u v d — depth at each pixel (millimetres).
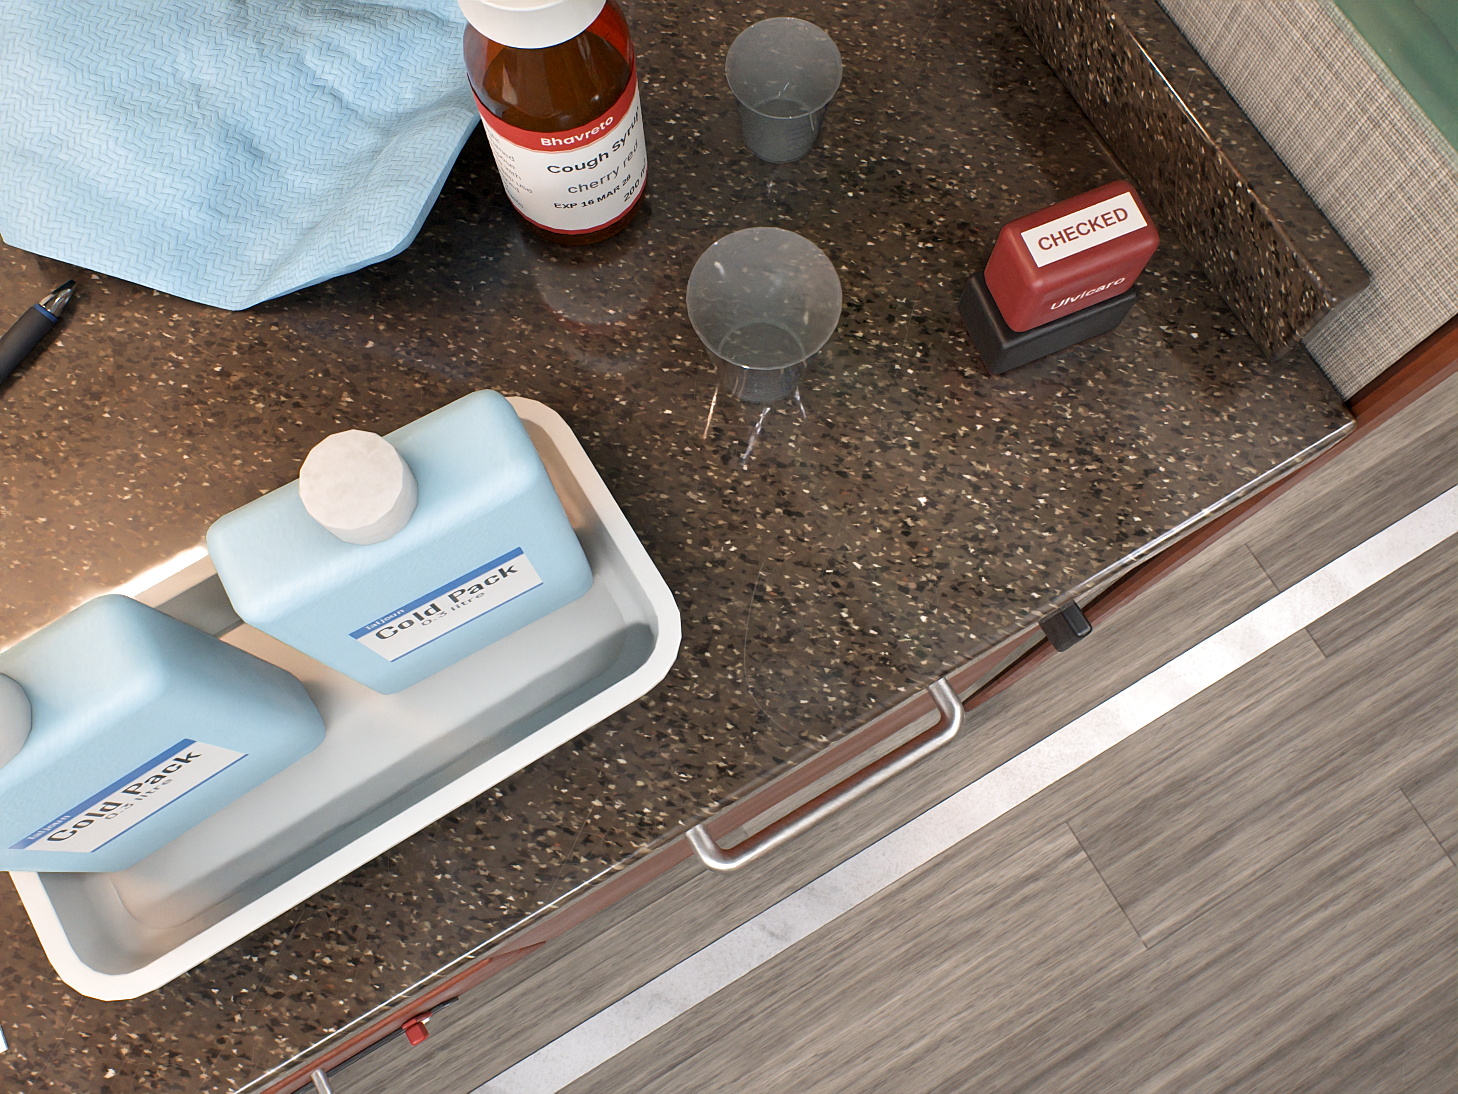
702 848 565
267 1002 449
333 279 519
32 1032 447
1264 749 1376
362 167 520
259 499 342
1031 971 1318
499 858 462
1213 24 468
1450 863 1347
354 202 474
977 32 549
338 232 473
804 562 490
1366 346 483
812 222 526
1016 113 539
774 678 479
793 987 1314
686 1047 1299
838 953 1322
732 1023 1305
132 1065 444
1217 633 1406
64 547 491
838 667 480
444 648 444
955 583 488
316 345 512
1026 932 1328
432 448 343
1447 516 1441
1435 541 1433
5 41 493
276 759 442
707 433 503
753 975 1317
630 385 508
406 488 327
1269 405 507
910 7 552
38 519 494
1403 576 1425
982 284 487
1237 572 1426
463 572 381
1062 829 1355
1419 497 1448
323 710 473
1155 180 516
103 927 449
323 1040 447
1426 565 1428
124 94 500
